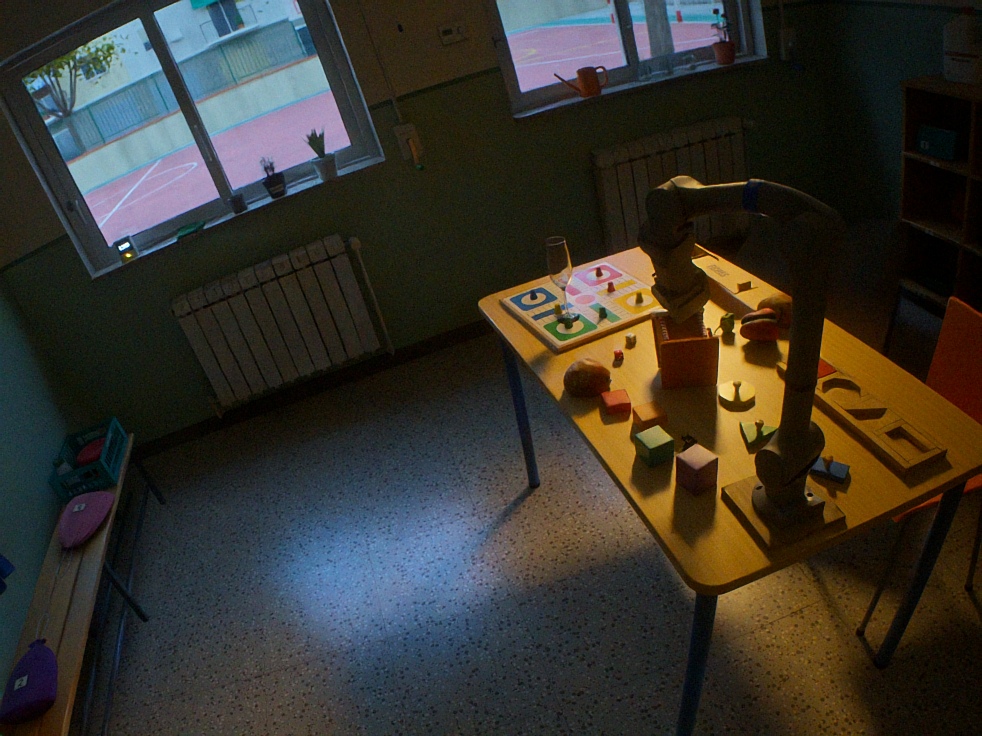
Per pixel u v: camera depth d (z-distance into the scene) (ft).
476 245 9.168
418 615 6.312
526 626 5.718
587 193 8.713
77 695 7.133
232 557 8.076
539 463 7.314
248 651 6.765
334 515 7.981
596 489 6.655
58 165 8.317
